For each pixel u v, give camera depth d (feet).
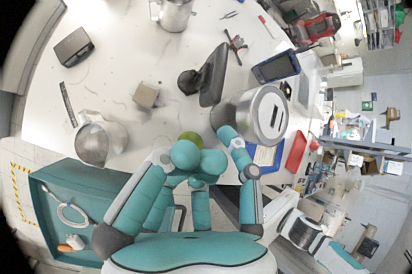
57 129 0.428
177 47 0.823
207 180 0.316
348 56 5.750
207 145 1.113
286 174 2.042
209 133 1.106
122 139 0.623
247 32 1.155
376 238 3.028
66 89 0.431
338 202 6.858
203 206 0.314
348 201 6.150
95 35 0.454
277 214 1.208
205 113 1.057
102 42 0.504
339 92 8.688
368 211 4.449
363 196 5.198
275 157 1.714
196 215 0.301
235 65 1.141
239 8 1.039
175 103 0.909
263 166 1.587
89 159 0.453
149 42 0.700
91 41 0.435
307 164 2.824
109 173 0.989
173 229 3.678
